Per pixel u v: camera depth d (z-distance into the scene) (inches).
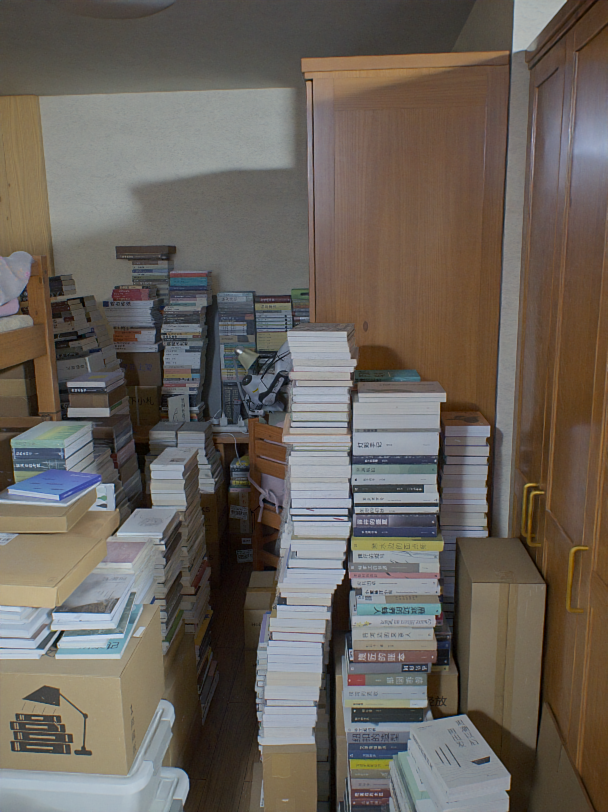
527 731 73.25
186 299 152.96
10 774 64.72
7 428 120.49
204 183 160.05
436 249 84.57
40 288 108.69
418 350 87.33
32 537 75.33
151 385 158.40
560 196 67.18
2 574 66.92
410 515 68.86
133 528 87.58
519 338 83.90
